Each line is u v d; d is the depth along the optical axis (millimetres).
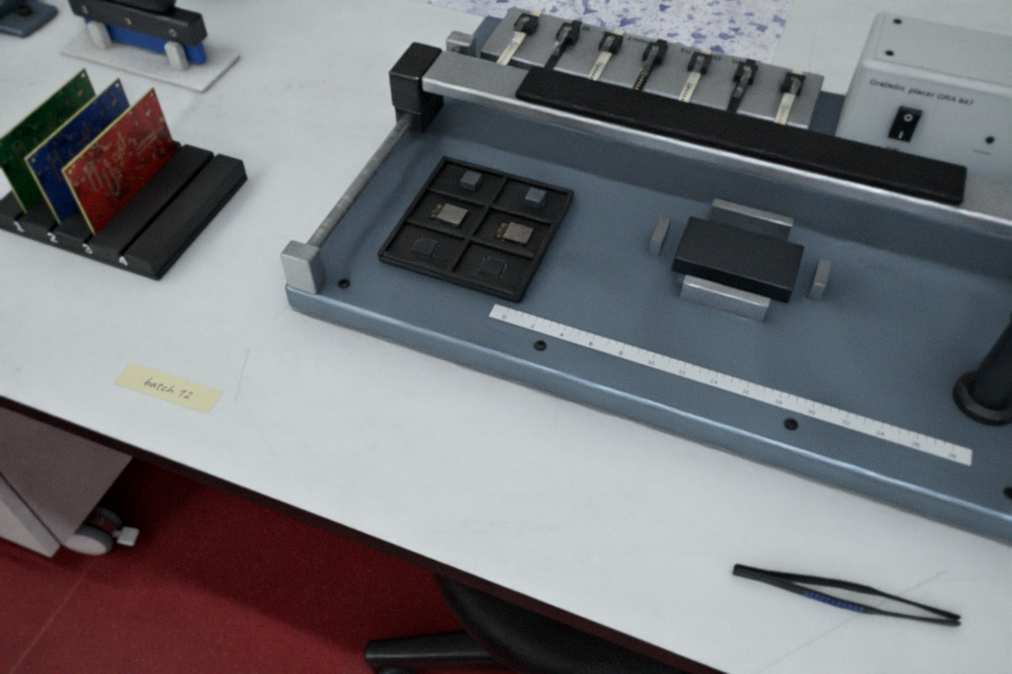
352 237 636
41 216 658
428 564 521
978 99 627
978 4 875
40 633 1249
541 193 646
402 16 861
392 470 550
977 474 518
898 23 665
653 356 570
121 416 574
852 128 678
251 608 1270
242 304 633
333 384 590
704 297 592
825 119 720
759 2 877
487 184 664
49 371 596
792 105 709
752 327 585
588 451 559
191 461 553
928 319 590
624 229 642
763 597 500
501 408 579
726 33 844
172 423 570
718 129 603
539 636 742
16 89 785
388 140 661
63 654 1231
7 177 637
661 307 596
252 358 603
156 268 637
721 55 751
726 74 734
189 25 758
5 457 1068
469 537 522
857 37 841
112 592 1285
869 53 645
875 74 641
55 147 630
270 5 871
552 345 575
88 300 634
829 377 561
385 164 685
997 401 529
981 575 510
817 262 622
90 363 600
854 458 524
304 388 588
